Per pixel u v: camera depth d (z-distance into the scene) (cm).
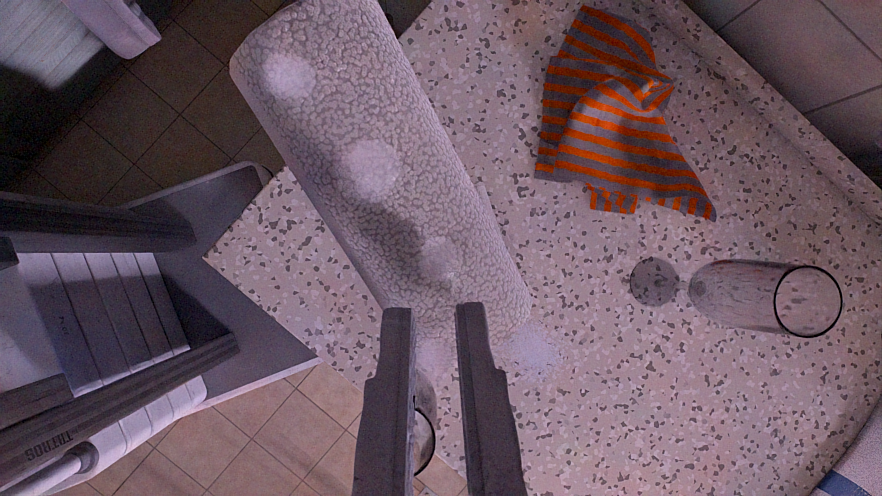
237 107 138.1
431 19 52.1
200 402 113.8
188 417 137.2
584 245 53.4
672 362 54.2
